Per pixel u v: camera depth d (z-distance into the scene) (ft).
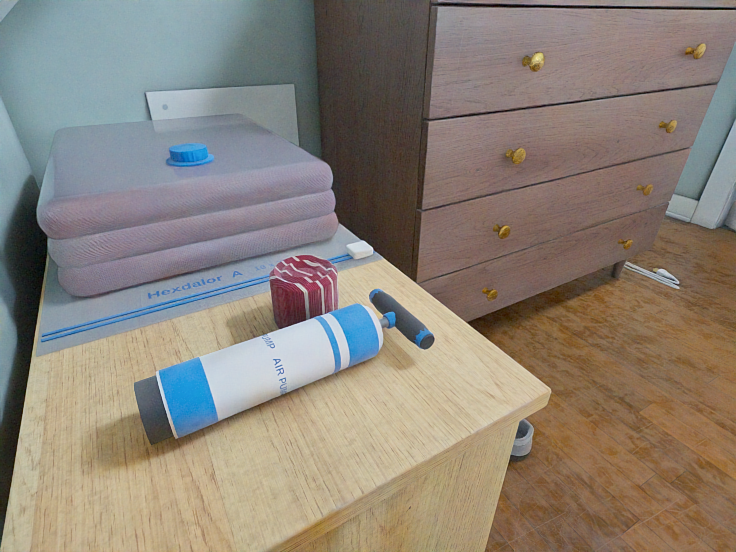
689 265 4.943
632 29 2.788
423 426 1.124
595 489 2.565
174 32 2.758
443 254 2.835
